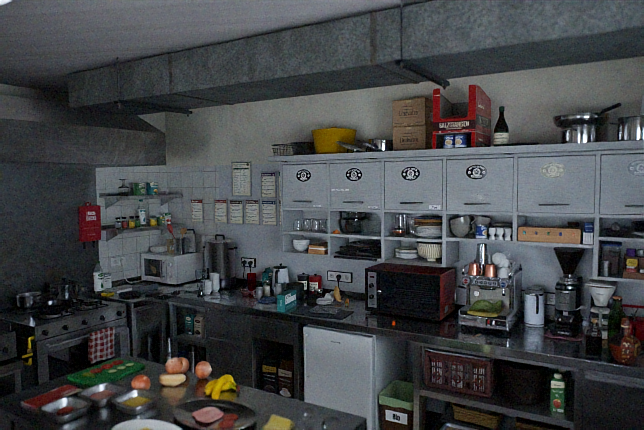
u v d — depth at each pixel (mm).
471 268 3207
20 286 3961
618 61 3060
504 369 2963
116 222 4461
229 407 2150
